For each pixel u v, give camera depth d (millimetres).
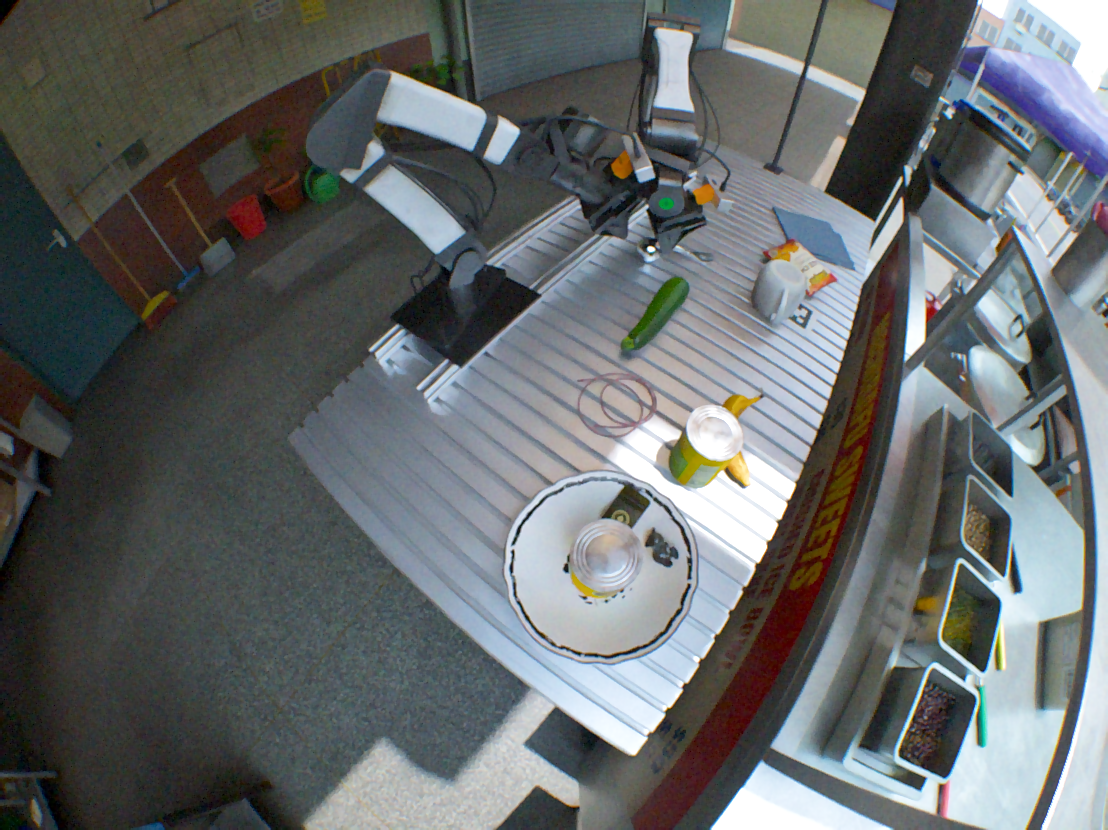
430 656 1085
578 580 394
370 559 1219
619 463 561
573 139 458
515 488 544
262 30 1284
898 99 1037
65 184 783
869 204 1566
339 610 1132
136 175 1236
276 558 1196
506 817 851
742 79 4327
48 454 1329
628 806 458
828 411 909
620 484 490
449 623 1136
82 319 1381
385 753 924
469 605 471
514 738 977
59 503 1177
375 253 1954
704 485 533
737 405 573
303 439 574
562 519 498
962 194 727
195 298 1909
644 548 492
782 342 673
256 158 1976
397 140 2786
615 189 538
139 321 1808
